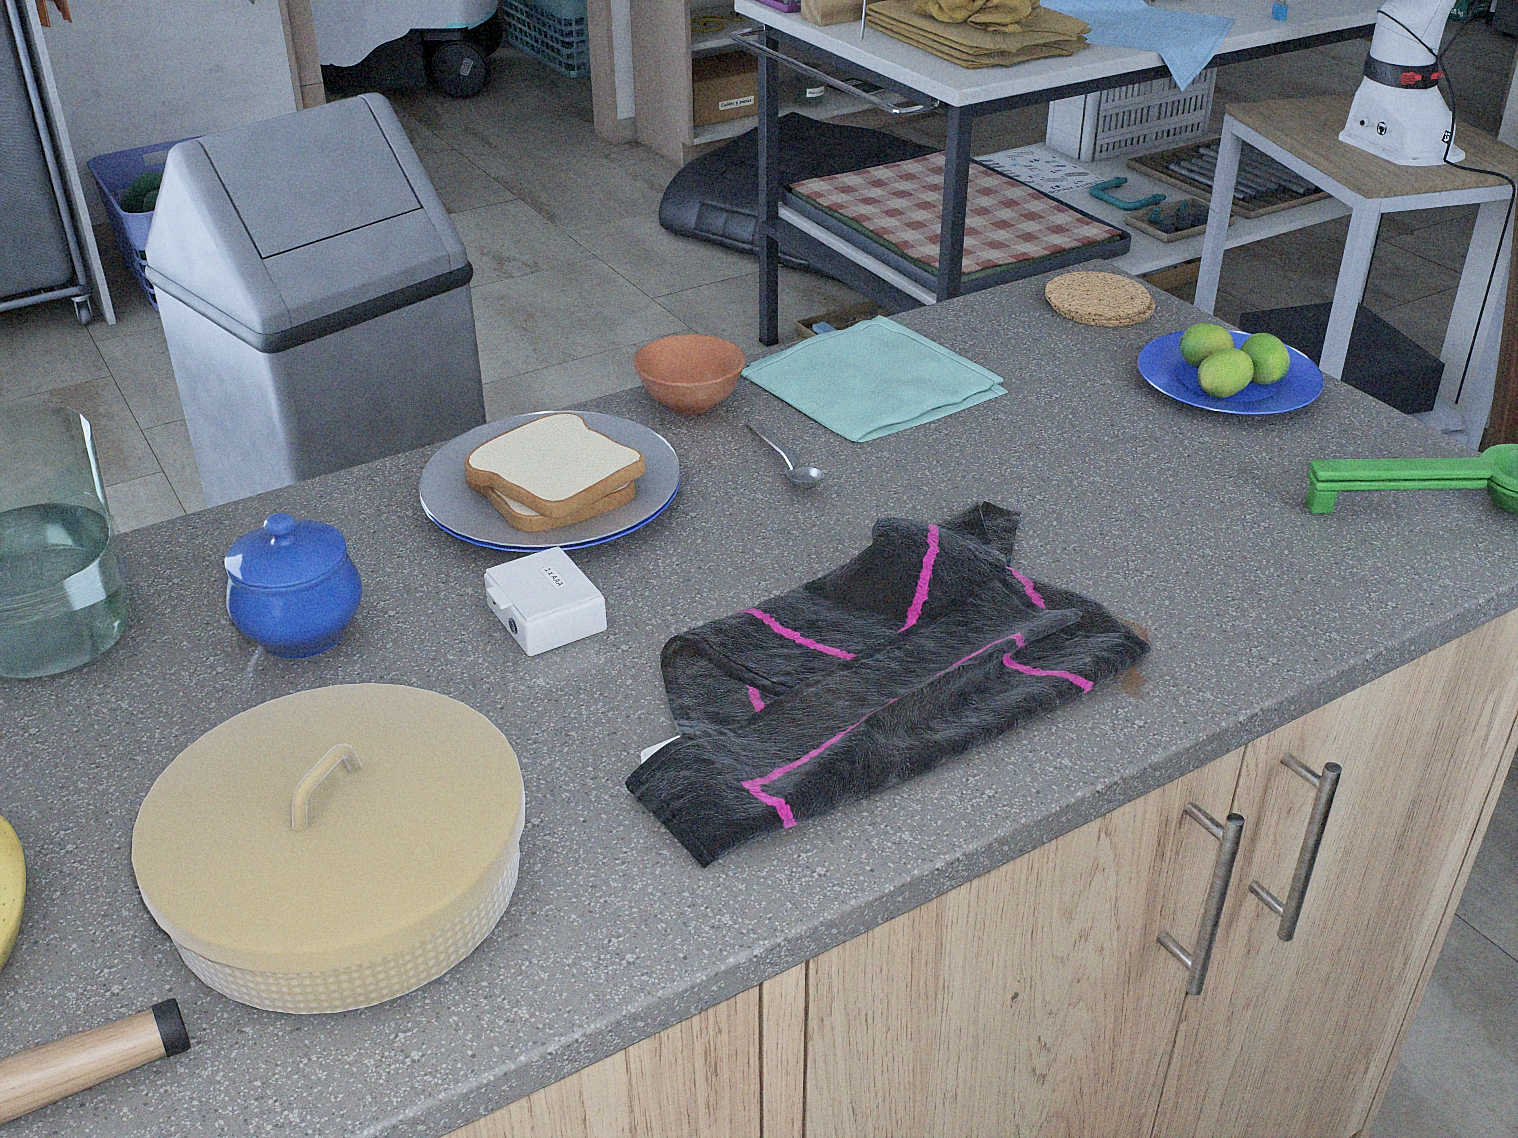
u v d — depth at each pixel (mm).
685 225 3887
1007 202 3167
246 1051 746
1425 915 1356
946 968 951
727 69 4393
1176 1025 1181
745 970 803
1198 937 1042
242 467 2308
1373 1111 1557
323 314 2103
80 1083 712
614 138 4516
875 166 3371
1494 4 5637
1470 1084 1786
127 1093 725
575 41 5008
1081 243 2983
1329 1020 1356
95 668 999
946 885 867
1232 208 3219
